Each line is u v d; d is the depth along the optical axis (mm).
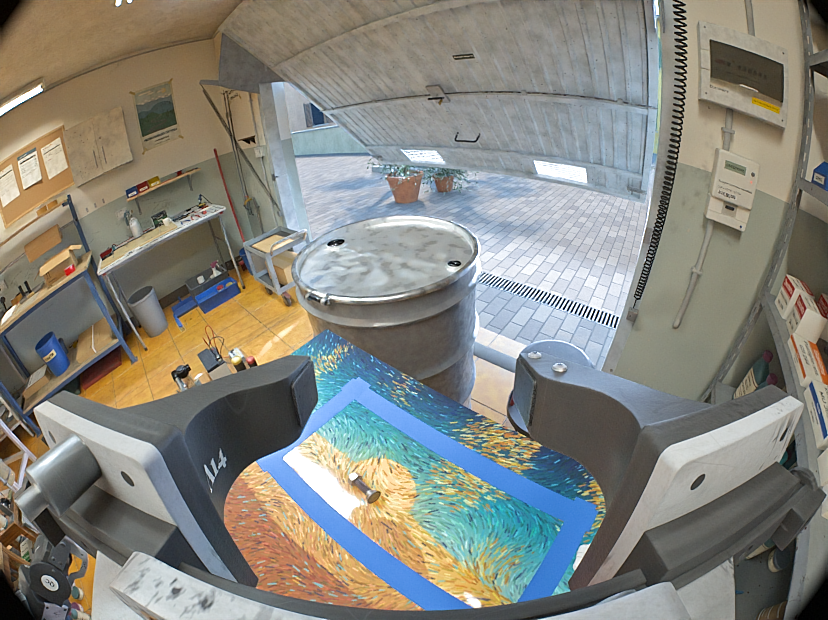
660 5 460
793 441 408
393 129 2377
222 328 2223
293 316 2284
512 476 459
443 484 462
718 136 573
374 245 1139
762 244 598
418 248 1087
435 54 1371
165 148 2098
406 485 466
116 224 1953
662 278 928
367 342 900
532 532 373
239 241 3073
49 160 1198
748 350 748
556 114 1445
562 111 1408
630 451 52
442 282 843
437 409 592
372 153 2925
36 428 1129
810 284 480
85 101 1275
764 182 516
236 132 2405
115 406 1520
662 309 973
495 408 1497
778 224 527
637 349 1116
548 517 388
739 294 722
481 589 311
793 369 343
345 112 2336
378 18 1195
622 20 692
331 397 634
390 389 643
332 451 526
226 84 1656
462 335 1032
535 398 85
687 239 803
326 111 2352
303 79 1973
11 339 1182
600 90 1123
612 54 886
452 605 295
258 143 2205
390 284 906
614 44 831
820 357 301
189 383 1074
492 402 1529
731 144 552
